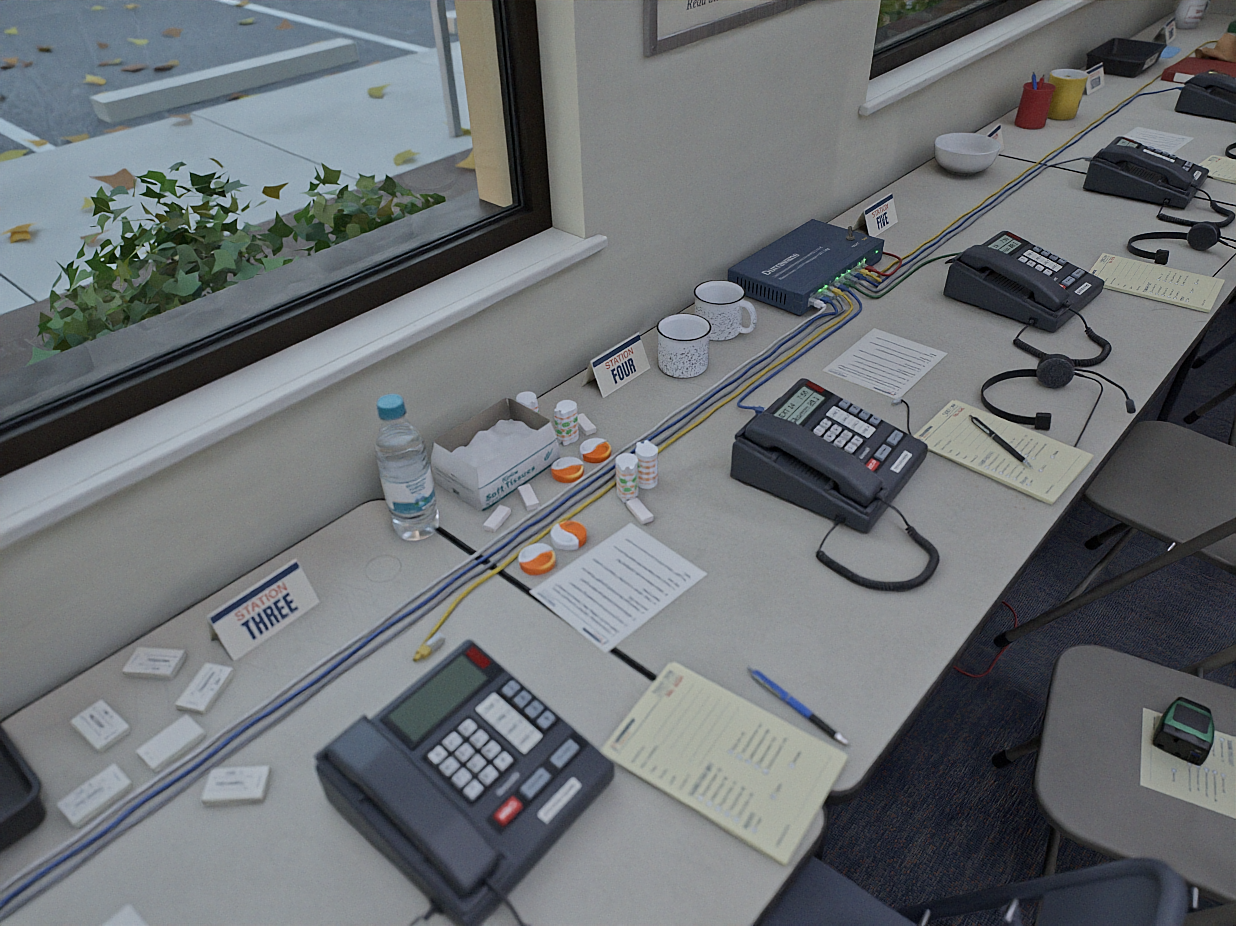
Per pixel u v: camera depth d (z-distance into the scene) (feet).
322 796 3.020
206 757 3.132
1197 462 5.885
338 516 4.282
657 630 3.549
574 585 3.746
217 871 2.828
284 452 3.897
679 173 5.194
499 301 4.510
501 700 3.081
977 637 6.584
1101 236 6.234
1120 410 4.631
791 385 4.888
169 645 3.553
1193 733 4.137
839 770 3.021
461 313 4.240
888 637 3.495
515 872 2.707
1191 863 3.813
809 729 3.177
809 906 3.701
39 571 3.299
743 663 3.412
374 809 2.776
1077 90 7.947
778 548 3.896
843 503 3.931
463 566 3.856
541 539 3.977
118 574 3.541
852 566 3.800
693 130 5.131
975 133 7.919
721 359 5.113
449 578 3.802
